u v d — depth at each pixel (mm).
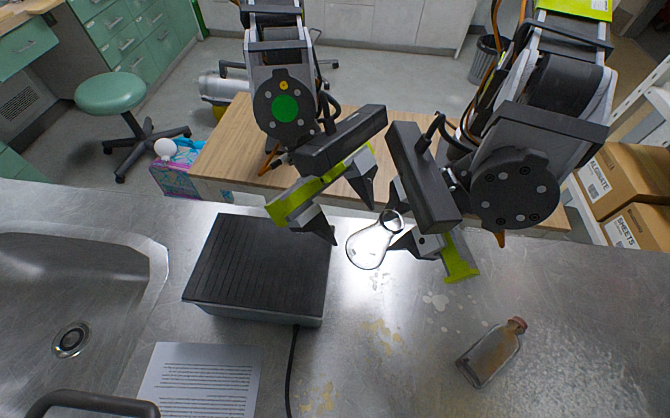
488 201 236
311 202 364
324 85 2394
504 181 223
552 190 212
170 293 513
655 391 444
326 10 2575
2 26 1271
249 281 421
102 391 424
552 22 282
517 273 552
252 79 300
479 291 529
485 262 564
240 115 866
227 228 471
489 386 442
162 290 515
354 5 2517
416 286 532
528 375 452
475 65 2432
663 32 3274
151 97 2316
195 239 577
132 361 449
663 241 870
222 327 482
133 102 1538
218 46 2825
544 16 284
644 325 501
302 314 398
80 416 407
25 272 646
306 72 310
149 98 2308
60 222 592
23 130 1921
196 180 745
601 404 432
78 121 2123
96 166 1871
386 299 516
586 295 530
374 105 334
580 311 513
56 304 638
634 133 1258
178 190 1477
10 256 618
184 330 477
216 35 2930
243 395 426
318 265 438
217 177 721
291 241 461
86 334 604
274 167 348
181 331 476
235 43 2868
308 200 361
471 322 497
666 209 942
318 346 469
